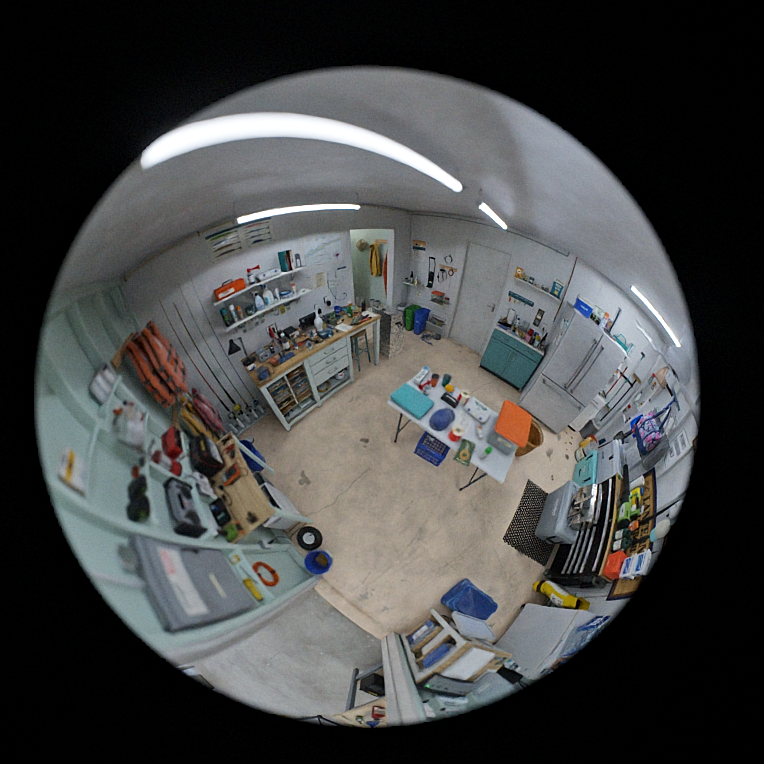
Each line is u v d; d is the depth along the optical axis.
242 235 1.132
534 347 2.047
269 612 0.404
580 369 1.345
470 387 2.758
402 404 1.586
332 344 2.131
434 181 0.646
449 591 0.998
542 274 1.575
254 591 0.510
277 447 2.184
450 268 2.632
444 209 1.655
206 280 1.154
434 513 1.644
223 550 0.601
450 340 3.624
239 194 0.508
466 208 1.261
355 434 2.302
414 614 0.932
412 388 1.677
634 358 0.757
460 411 1.579
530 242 1.401
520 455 1.868
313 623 0.857
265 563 0.852
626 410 0.997
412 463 2.031
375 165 0.485
